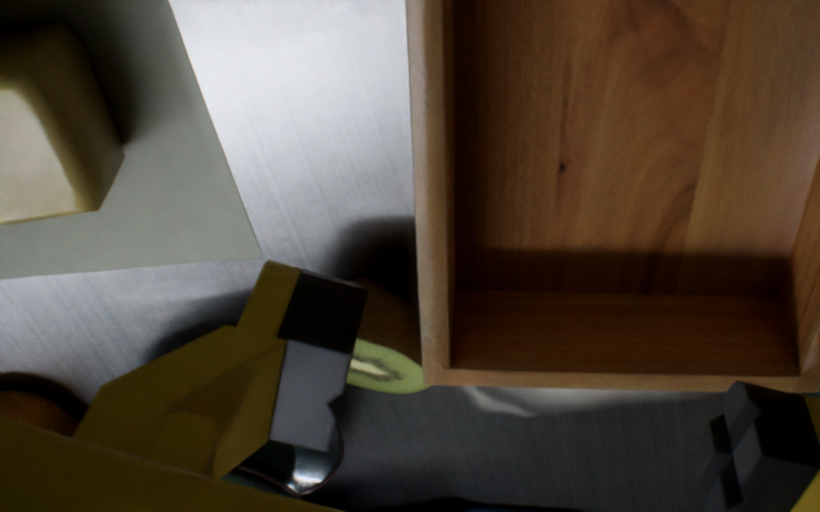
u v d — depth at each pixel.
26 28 0.309
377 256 0.381
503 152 0.328
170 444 0.092
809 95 0.301
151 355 0.435
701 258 0.354
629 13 0.287
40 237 0.387
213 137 0.345
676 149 0.321
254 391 0.111
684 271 0.360
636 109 0.311
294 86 0.328
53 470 0.077
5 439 0.079
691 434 0.447
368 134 0.340
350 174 0.353
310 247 0.380
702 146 0.319
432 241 0.303
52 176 0.310
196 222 0.375
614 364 0.344
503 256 0.361
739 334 0.352
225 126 0.342
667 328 0.356
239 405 0.110
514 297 0.372
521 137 0.323
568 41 0.296
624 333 0.355
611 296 0.370
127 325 0.421
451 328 0.354
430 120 0.271
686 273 0.360
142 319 0.418
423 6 0.246
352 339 0.115
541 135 0.321
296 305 0.118
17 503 0.073
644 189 0.334
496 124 0.320
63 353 0.439
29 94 0.288
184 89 0.331
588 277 0.366
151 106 0.337
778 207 0.335
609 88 0.306
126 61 0.324
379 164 0.349
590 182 0.334
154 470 0.081
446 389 0.435
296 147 0.346
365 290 0.124
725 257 0.353
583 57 0.299
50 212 0.322
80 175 0.312
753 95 0.304
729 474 0.125
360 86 0.326
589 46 0.296
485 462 0.473
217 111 0.337
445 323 0.329
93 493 0.076
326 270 0.388
